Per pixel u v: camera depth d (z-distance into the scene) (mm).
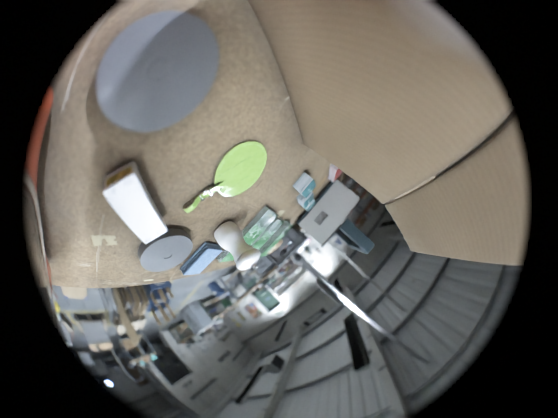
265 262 3444
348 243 1103
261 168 259
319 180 632
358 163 205
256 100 154
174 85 70
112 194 71
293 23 60
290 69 125
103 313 651
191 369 2295
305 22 55
